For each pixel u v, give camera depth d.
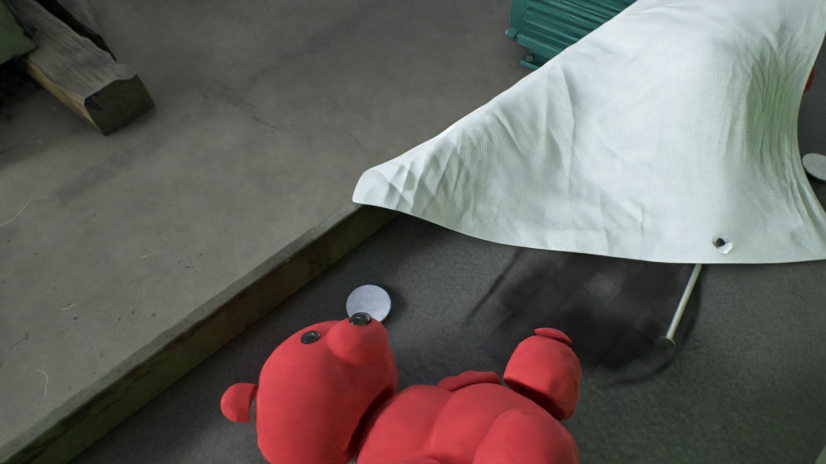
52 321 0.596
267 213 0.690
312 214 0.688
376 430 0.216
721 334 0.310
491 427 0.178
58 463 0.262
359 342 0.224
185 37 0.929
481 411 0.207
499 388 0.227
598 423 0.279
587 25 0.758
